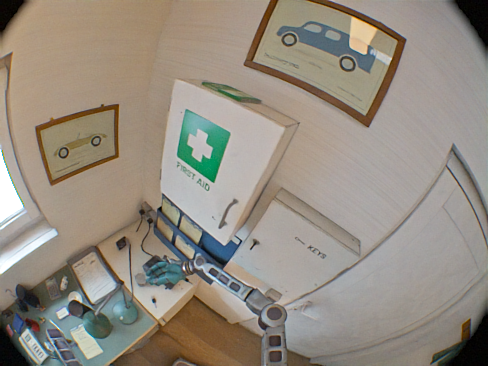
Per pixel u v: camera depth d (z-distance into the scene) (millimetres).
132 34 462
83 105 484
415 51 194
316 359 1077
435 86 199
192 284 1013
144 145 919
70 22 197
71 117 449
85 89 452
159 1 421
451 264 282
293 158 516
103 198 843
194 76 580
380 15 201
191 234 951
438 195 315
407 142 314
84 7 196
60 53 254
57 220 569
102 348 418
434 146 262
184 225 958
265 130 374
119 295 748
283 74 416
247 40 433
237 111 390
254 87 491
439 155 257
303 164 506
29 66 158
